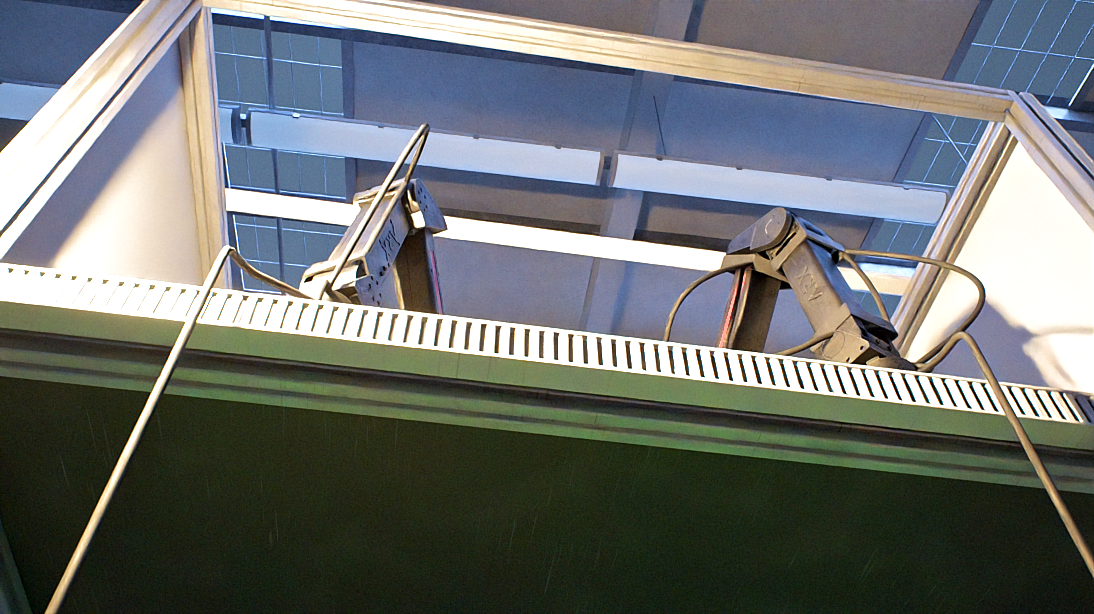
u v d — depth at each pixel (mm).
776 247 1214
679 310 6255
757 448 802
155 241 1392
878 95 1440
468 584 982
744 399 781
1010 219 1485
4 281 739
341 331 749
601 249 1672
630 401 795
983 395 810
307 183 5580
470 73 5011
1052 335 1346
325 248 5931
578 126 5238
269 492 889
